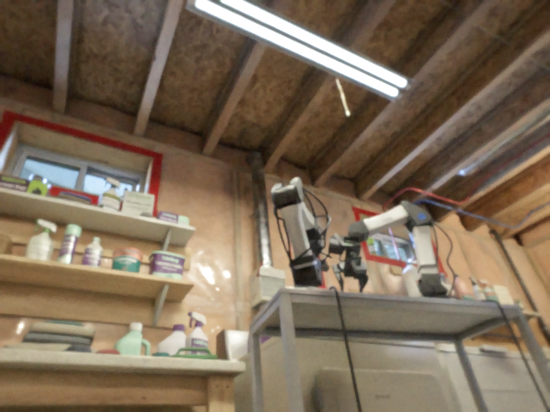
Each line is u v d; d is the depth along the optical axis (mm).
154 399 1164
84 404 1082
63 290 1692
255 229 2377
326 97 2583
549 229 3974
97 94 2438
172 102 2531
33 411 1356
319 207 2924
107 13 2020
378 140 2964
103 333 1684
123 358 1117
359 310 1043
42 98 2306
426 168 3232
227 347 1652
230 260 2242
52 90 2387
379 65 1837
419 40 2242
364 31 1960
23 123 2102
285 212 1144
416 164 3238
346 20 2129
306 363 1161
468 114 2800
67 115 2310
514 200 3436
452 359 1493
